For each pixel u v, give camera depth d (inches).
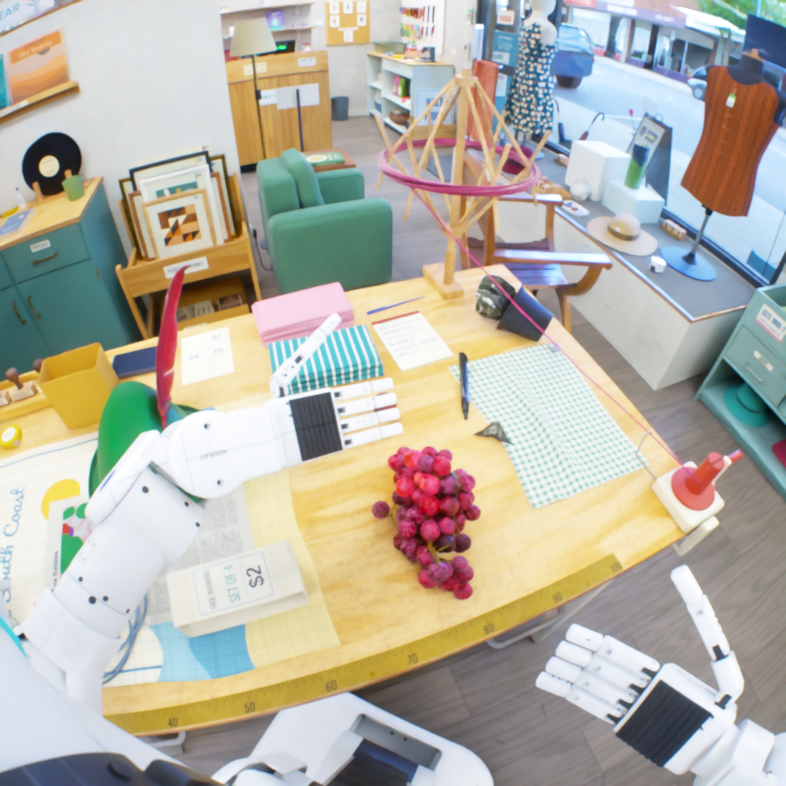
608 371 84.15
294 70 132.92
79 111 60.61
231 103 133.43
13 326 63.59
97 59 55.38
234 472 16.17
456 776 29.30
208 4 56.94
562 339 34.91
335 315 22.12
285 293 84.72
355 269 86.14
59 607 11.85
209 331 34.82
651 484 25.68
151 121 68.57
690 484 23.36
